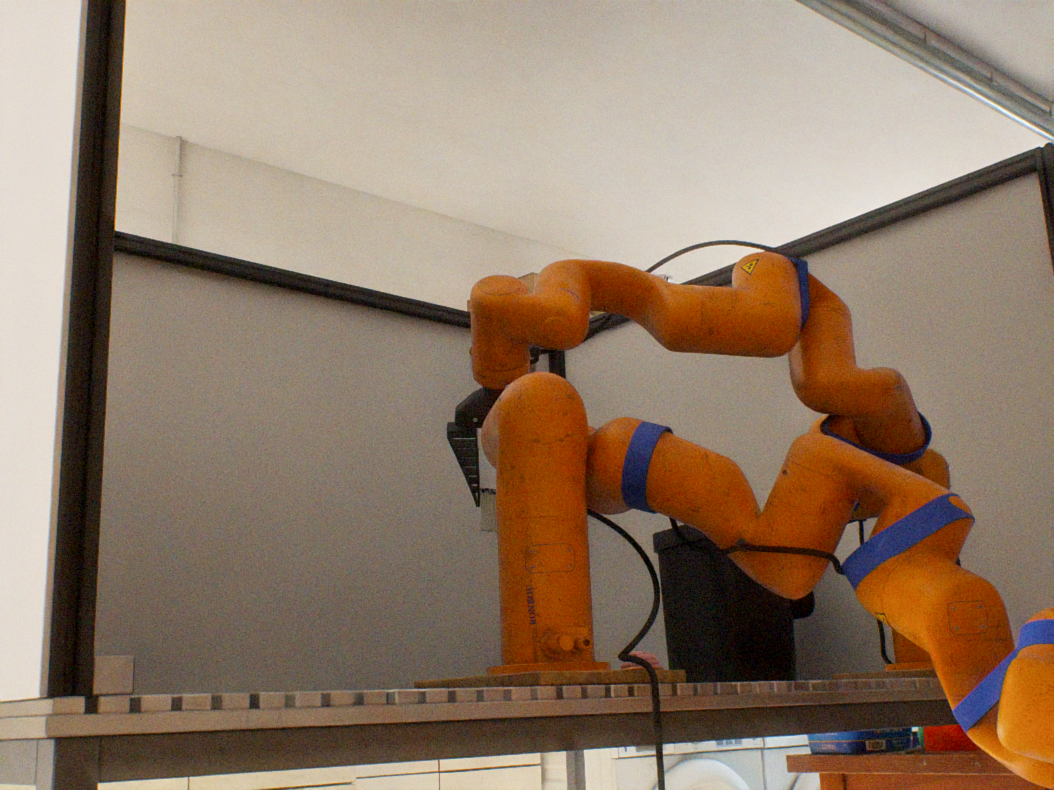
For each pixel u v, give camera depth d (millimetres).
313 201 3773
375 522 2563
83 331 871
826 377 1510
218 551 2313
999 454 2101
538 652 1180
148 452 2264
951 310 2209
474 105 3386
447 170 3782
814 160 3816
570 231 4301
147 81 3191
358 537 2527
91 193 898
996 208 2169
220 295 2437
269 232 3642
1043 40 3169
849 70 3280
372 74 3202
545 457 1236
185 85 3218
